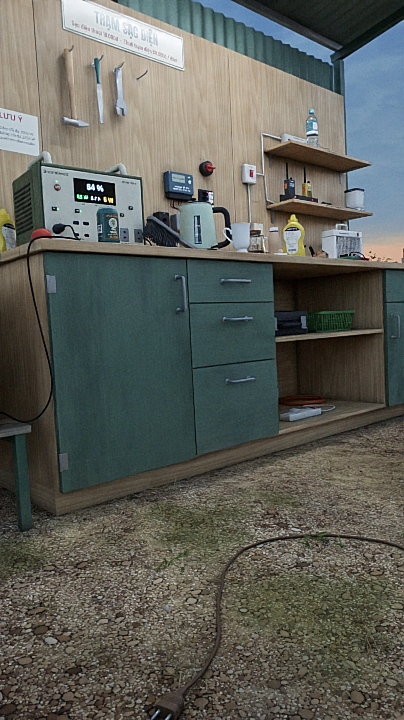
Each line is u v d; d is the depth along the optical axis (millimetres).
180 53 2602
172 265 1836
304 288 3127
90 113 2295
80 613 1071
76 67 2248
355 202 3366
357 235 3230
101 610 1078
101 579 1212
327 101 3385
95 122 2311
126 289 1716
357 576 1165
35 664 914
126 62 2408
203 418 1942
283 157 3120
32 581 1219
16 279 1710
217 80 2770
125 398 1721
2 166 2053
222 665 886
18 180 1842
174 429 1856
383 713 761
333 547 1318
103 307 1662
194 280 1901
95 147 2314
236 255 2006
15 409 1810
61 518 1618
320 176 3353
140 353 1756
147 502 1725
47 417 1618
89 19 2278
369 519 1486
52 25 2174
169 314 1831
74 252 1605
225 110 2811
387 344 2764
